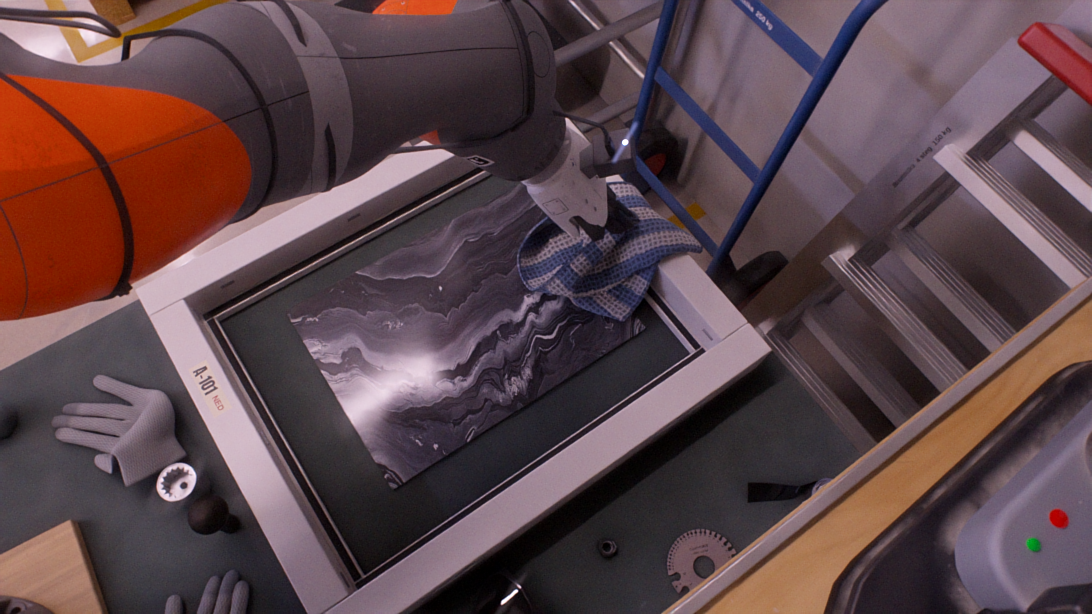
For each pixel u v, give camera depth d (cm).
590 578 78.7
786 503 83.0
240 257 86.4
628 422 80.0
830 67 105.5
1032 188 115.8
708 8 158.5
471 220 96.6
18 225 30.2
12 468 80.7
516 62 56.3
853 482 41.9
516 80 56.7
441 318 90.5
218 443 77.0
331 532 77.9
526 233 96.2
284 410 85.0
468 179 98.0
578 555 79.6
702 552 80.0
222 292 87.5
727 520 81.9
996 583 35.1
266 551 78.3
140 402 83.8
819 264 116.8
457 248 94.8
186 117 36.8
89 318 181.0
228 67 40.5
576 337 90.2
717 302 86.7
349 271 93.0
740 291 167.1
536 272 93.3
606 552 78.8
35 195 30.4
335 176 49.9
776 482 84.0
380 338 89.0
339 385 86.2
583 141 78.7
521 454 84.0
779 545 40.3
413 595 71.5
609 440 79.0
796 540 41.0
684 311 89.0
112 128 33.3
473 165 98.6
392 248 94.7
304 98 44.8
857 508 41.9
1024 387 45.6
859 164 144.9
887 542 39.8
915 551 38.6
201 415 78.3
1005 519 35.9
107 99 33.9
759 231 185.4
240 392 83.1
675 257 89.0
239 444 77.0
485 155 66.3
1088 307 48.2
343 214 89.8
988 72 84.9
